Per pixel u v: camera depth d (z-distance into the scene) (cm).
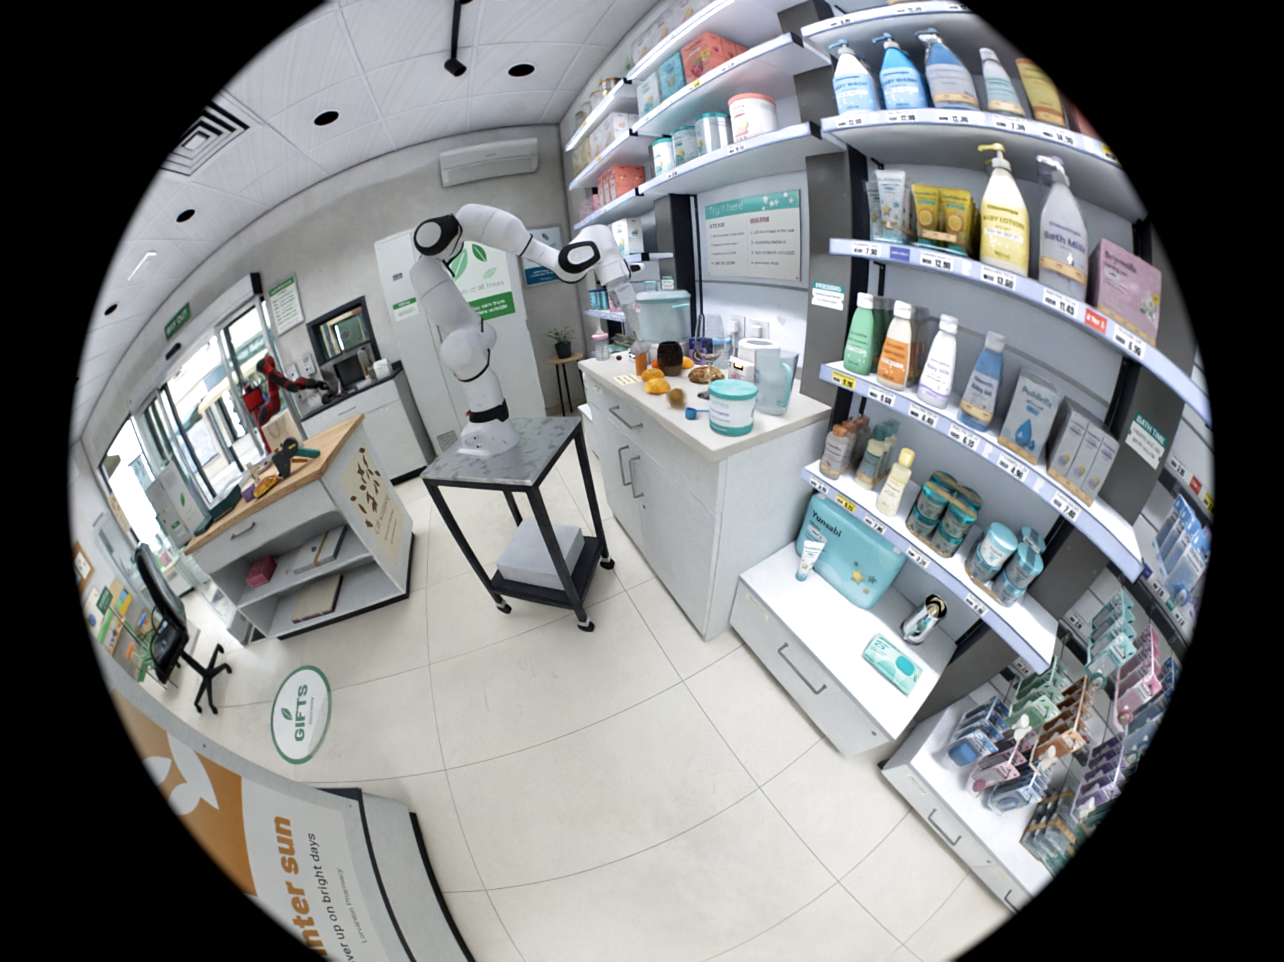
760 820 58.8
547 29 44.6
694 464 77.2
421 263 60.1
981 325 38.5
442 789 66.2
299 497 84.9
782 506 89.8
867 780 59.3
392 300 149.8
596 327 254.0
